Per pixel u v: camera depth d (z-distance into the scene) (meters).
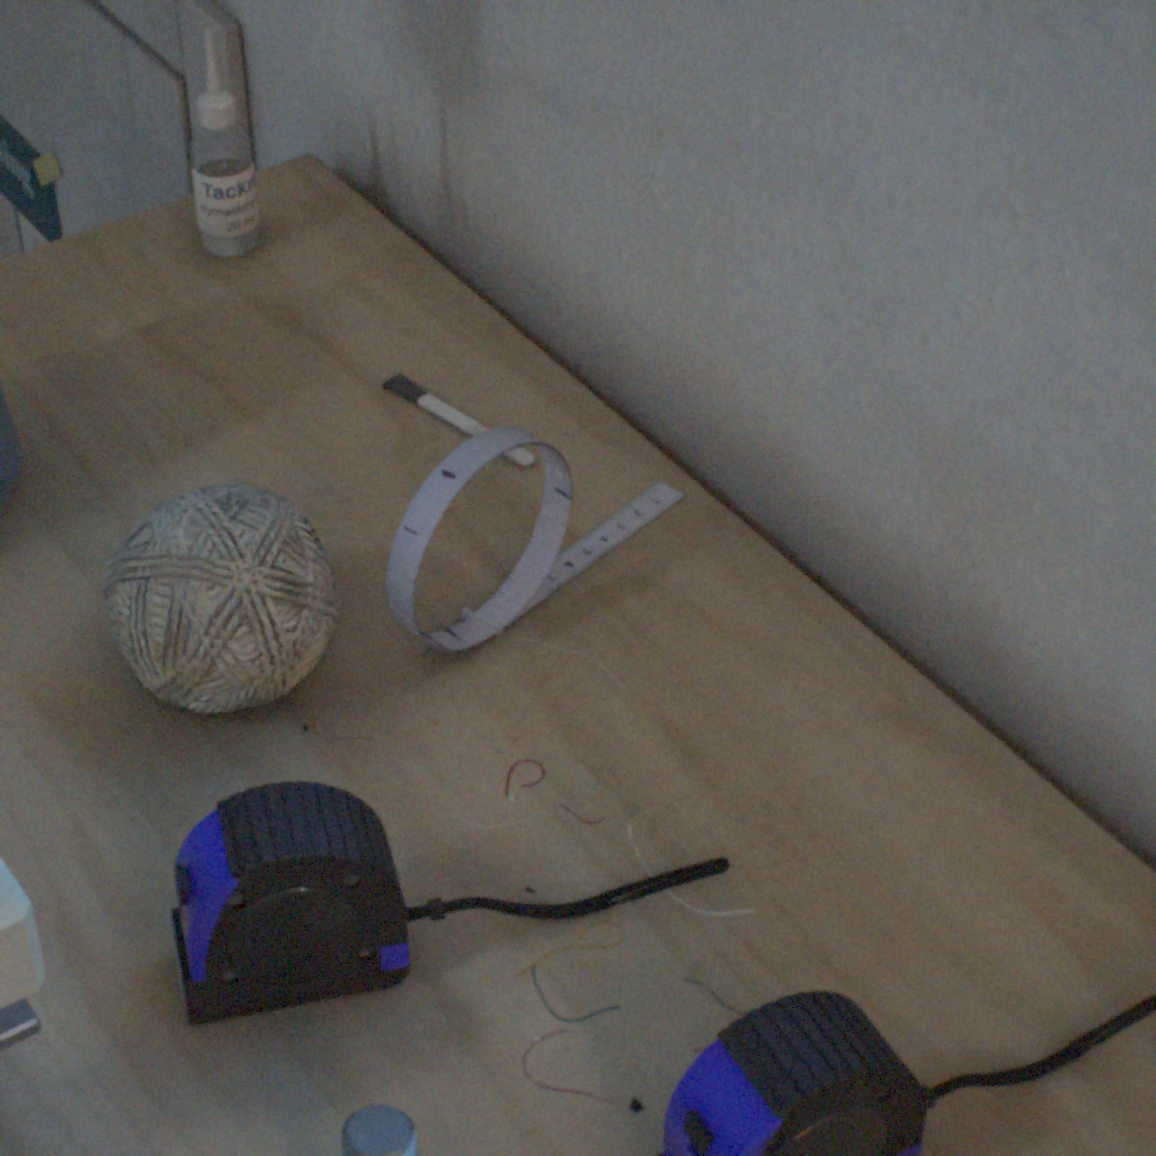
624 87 0.926
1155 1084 0.734
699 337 0.946
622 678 0.875
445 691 0.872
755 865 0.805
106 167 1.417
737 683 0.872
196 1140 0.727
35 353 1.036
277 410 1.001
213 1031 0.758
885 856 0.807
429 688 0.873
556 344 1.048
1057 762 0.848
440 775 0.840
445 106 1.054
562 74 0.961
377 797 0.833
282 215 1.114
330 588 0.848
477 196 1.060
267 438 0.987
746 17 0.842
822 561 0.930
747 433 0.942
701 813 0.824
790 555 0.949
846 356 0.866
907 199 0.803
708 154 0.894
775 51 0.835
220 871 0.729
